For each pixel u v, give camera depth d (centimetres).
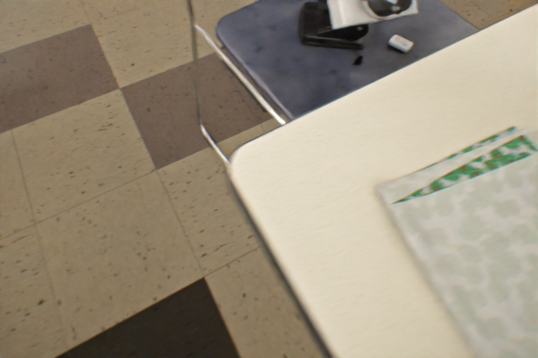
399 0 70.0
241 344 101.3
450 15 102.5
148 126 134.9
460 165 46.0
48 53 150.9
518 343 36.2
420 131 48.6
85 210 118.8
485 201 43.5
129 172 125.7
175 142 131.9
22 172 124.8
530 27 58.8
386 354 35.9
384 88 52.0
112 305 105.3
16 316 103.3
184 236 115.5
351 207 43.2
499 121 49.7
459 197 43.7
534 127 49.4
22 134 132.0
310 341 102.0
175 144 131.5
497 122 49.6
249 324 103.7
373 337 36.6
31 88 142.0
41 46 152.7
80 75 145.7
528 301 38.2
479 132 48.7
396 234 41.7
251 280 109.5
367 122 49.1
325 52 95.3
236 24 98.5
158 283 108.5
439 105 50.8
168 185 123.7
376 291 38.7
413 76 53.2
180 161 128.3
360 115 49.6
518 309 37.8
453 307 37.4
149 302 105.9
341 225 42.1
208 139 131.2
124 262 111.2
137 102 140.0
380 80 52.7
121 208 119.4
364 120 49.2
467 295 38.2
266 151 46.6
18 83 143.1
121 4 166.2
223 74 147.8
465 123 49.4
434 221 42.1
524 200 43.7
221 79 146.5
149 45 154.4
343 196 43.8
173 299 106.4
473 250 40.6
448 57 55.2
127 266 110.6
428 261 39.6
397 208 42.0
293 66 92.4
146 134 133.2
